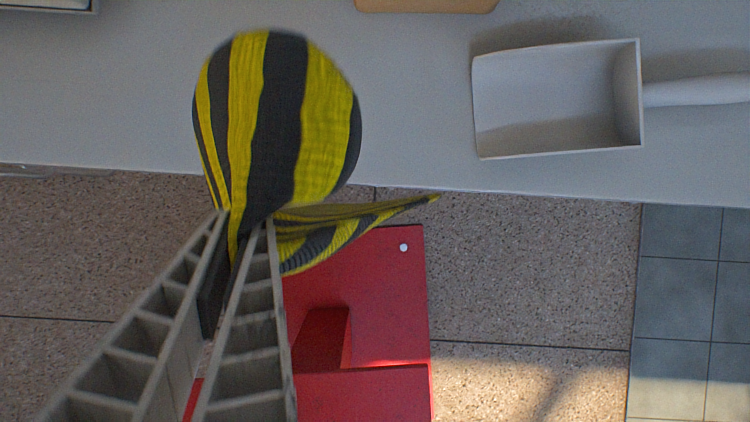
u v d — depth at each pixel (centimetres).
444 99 53.2
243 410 9.1
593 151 48.5
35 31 52.3
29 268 143.5
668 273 145.5
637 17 53.1
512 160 53.6
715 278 145.7
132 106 52.8
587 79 52.9
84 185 142.5
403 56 52.9
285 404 9.0
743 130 53.8
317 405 62.3
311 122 13.2
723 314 146.3
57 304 144.1
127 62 52.6
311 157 13.1
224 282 12.9
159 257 143.8
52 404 8.9
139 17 52.4
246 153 13.4
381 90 53.1
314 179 13.1
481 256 145.0
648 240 144.9
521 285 145.5
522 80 52.7
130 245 143.5
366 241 143.0
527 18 52.9
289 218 23.3
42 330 144.4
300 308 143.7
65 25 52.3
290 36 13.8
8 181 142.2
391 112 53.2
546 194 54.0
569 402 147.4
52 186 142.4
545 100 53.1
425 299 144.0
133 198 142.9
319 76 13.5
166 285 11.5
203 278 11.9
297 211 43.4
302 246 16.6
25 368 144.9
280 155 13.0
